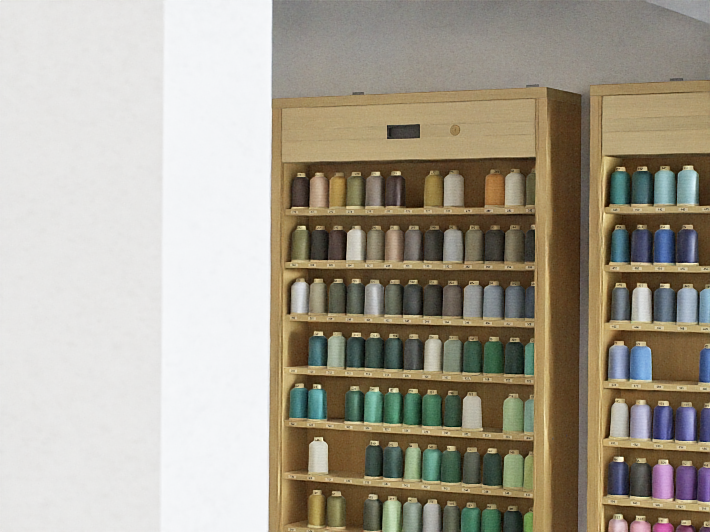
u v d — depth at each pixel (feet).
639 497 16.609
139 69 3.606
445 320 17.546
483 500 17.885
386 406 17.914
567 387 17.376
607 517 16.916
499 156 17.146
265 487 3.913
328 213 18.195
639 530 16.625
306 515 18.887
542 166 16.923
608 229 16.883
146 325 3.596
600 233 16.642
